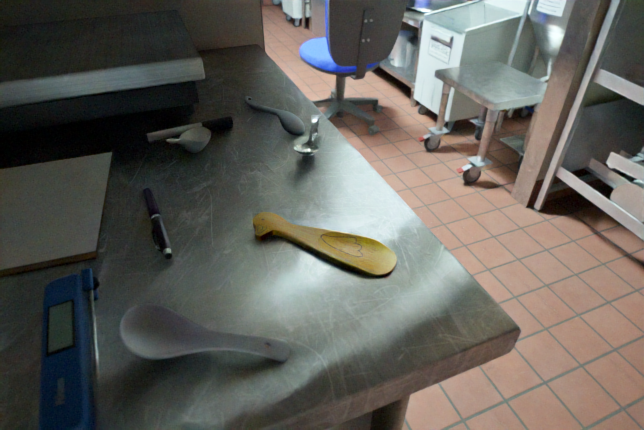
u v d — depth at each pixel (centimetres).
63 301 35.1
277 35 431.3
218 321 35.8
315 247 42.2
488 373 127.8
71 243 43.2
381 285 39.1
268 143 61.2
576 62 153.4
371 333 34.8
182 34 72.0
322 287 38.9
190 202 49.6
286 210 48.3
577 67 153.8
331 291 38.5
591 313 145.8
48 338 32.1
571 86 158.9
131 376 31.7
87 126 65.9
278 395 30.5
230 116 64.8
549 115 170.3
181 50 64.6
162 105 65.4
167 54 63.1
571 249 172.1
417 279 39.7
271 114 69.1
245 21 101.5
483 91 189.2
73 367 30.2
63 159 57.2
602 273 161.2
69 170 54.7
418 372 32.5
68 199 49.5
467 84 196.0
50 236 44.1
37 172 54.4
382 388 31.7
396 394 33.4
